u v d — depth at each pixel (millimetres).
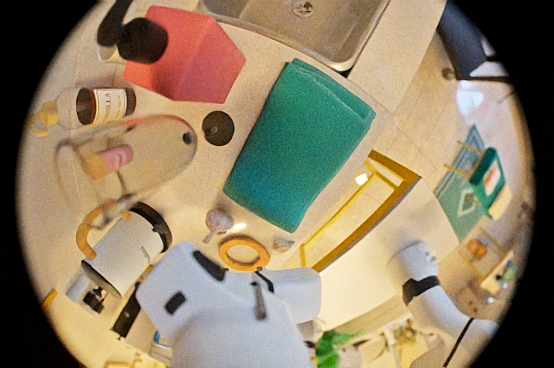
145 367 869
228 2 177
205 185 286
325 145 221
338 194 282
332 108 196
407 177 319
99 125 204
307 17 237
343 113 198
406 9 115
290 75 180
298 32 257
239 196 249
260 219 315
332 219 1242
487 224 1409
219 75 149
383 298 531
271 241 342
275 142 224
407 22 128
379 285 473
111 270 188
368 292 495
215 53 114
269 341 60
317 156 229
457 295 2769
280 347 58
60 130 123
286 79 183
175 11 69
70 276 191
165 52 83
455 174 1099
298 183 251
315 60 184
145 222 293
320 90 186
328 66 187
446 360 117
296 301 148
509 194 597
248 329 64
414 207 314
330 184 273
